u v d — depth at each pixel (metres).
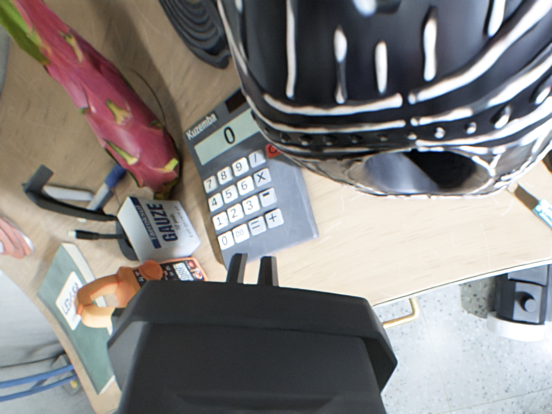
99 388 0.539
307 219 0.295
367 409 0.093
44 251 0.459
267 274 0.147
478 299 0.993
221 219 0.312
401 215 0.283
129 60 0.285
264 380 0.089
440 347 1.103
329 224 0.307
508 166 0.130
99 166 0.349
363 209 0.291
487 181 0.158
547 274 0.726
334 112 0.089
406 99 0.081
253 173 0.281
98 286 0.231
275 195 0.289
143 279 0.277
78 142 0.344
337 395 0.093
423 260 0.297
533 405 1.074
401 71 0.074
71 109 0.329
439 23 0.067
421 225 0.282
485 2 0.066
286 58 0.080
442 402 1.185
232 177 0.287
